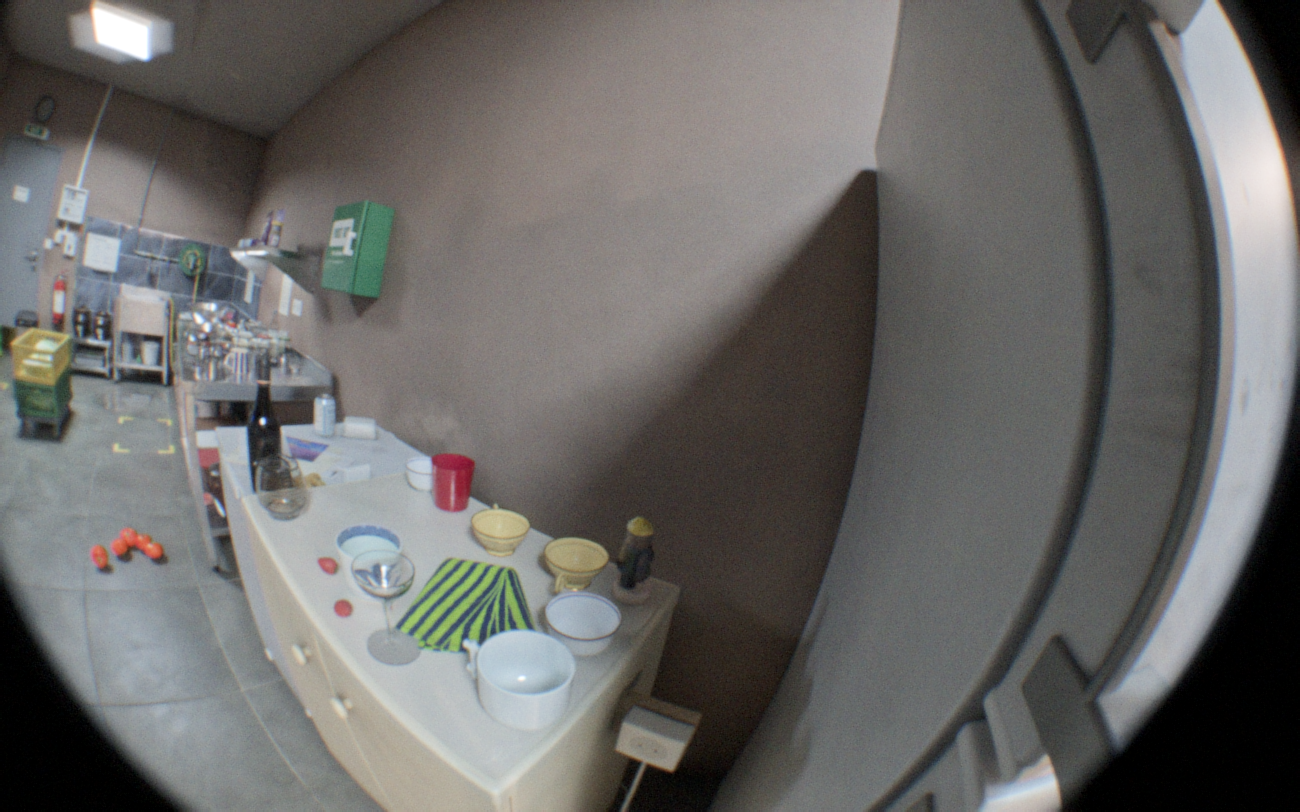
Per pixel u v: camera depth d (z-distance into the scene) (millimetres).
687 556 723
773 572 637
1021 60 107
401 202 1372
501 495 964
